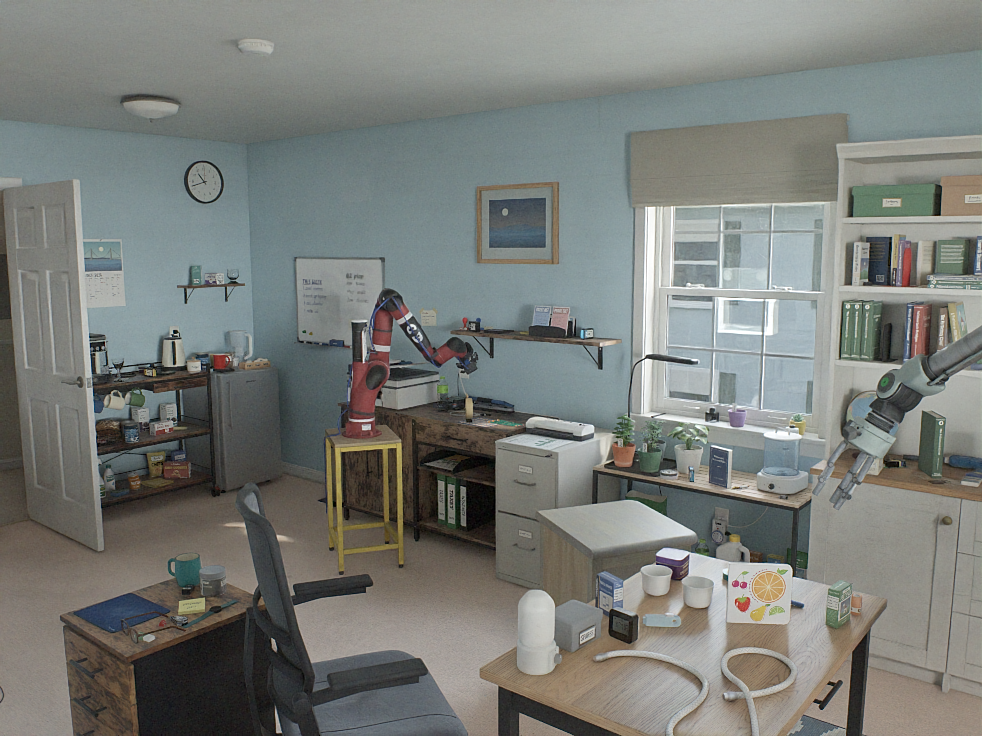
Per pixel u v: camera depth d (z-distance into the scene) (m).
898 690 3.149
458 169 4.919
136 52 3.252
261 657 2.594
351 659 2.436
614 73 3.717
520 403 4.816
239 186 6.157
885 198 3.232
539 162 4.555
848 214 3.374
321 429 5.972
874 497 3.203
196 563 2.706
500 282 4.813
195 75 3.707
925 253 3.302
